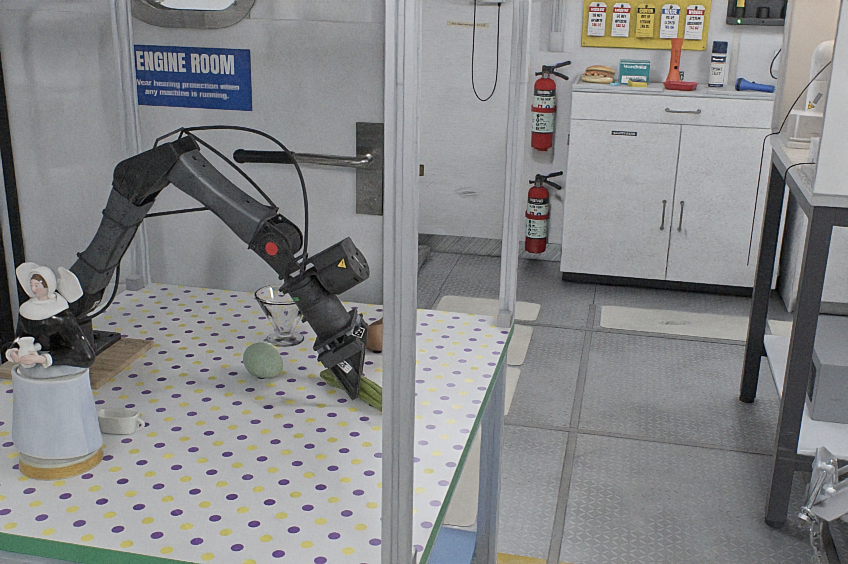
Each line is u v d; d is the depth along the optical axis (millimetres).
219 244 2205
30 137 2225
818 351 2694
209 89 2093
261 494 1304
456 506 2649
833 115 2213
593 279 4515
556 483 2779
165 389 1612
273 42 2032
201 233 2206
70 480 1330
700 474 2845
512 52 1772
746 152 4130
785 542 2520
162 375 1665
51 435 1312
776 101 3034
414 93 924
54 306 1291
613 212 4332
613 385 3428
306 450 1422
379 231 2111
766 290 3182
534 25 4506
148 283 2117
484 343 1831
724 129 4120
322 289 1531
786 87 3049
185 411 1536
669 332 3925
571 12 4450
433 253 4915
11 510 1257
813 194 2296
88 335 1686
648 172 4244
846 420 2646
